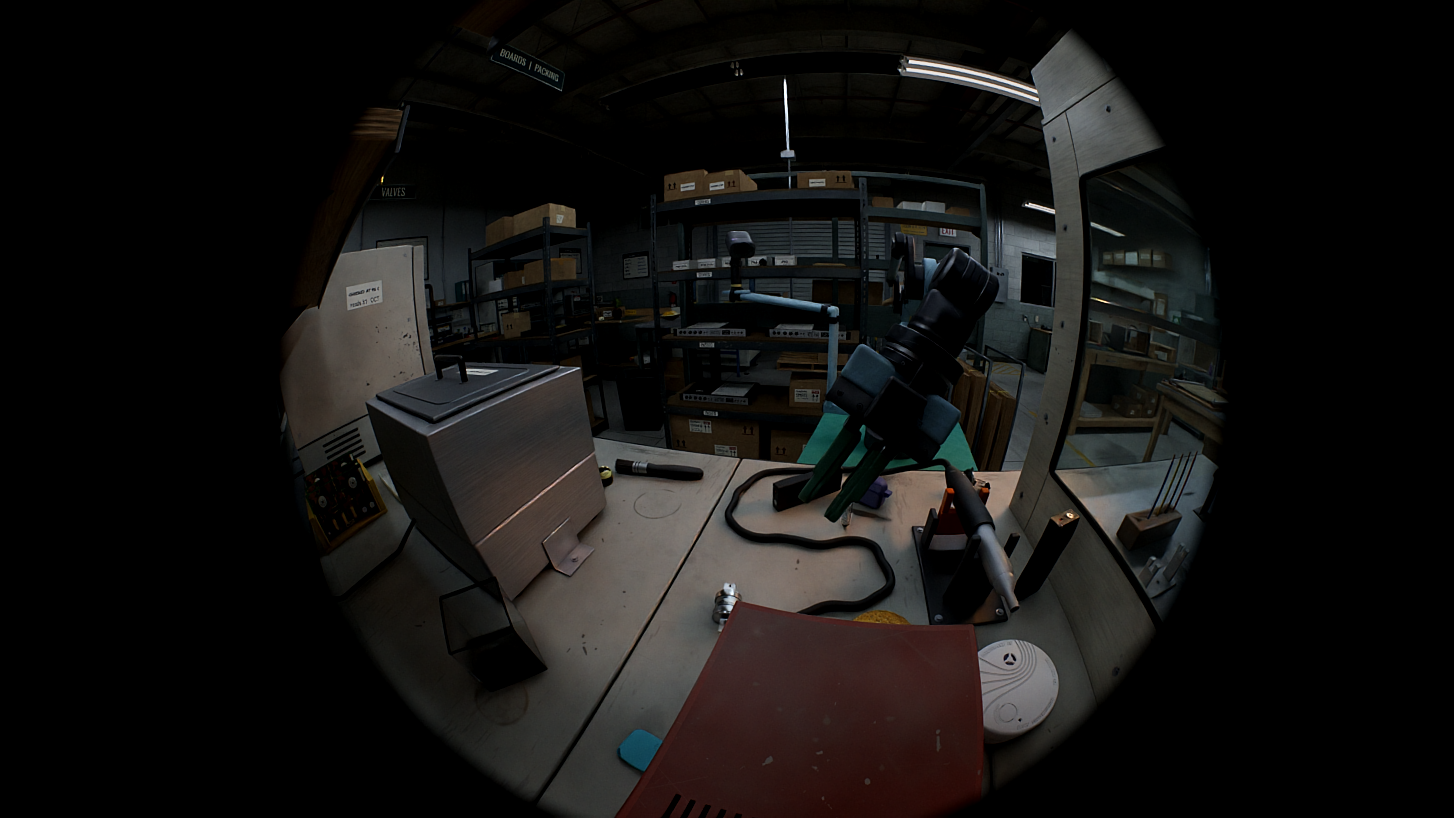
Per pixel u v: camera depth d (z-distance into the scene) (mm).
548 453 354
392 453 259
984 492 337
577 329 2540
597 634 262
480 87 1682
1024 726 93
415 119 1010
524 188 4349
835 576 355
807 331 1859
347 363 385
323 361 306
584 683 201
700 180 1726
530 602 282
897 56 1402
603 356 6034
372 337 461
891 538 409
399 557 262
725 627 179
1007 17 816
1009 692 131
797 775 80
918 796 52
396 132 66
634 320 3816
